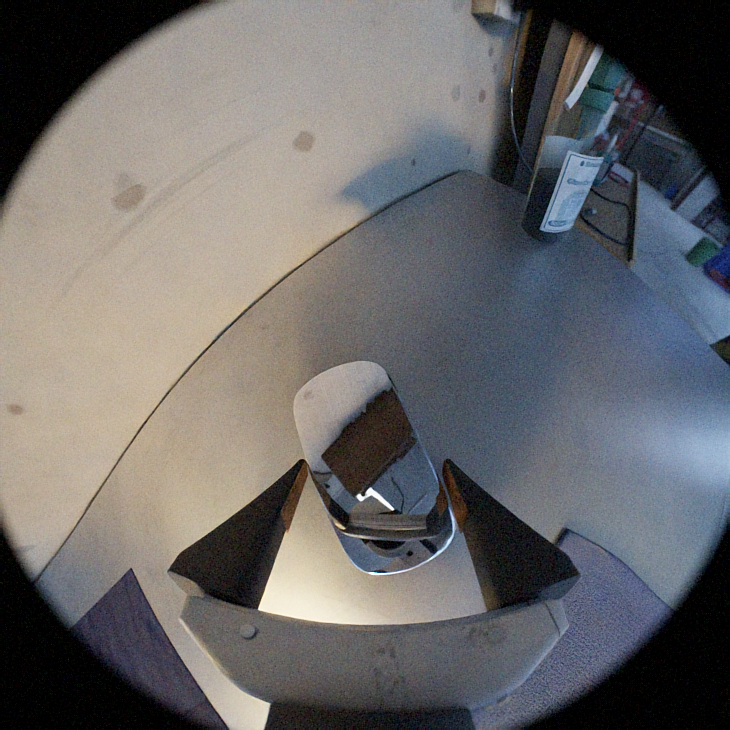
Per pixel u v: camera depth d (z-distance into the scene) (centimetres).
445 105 22.5
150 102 7.0
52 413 12.4
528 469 16.6
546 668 7.9
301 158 19.1
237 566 7.4
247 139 14.1
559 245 25.3
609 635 7.7
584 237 25.7
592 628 8.5
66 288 9.9
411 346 22.2
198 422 22.0
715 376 13.8
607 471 14.5
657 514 11.1
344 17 8.6
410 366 21.5
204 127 10.8
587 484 14.7
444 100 21.6
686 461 11.9
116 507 18.6
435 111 22.7
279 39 8.2
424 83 18.0
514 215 28.2
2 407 8.0
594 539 12.3
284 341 24.1
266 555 9.0
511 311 22.3
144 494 19.2
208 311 24.1
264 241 23.8
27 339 8.6
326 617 13.6
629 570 9.6
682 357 16.1
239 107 11.3
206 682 9.8
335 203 26.5
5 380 7.8
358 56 12.2
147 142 8.7
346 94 15.4
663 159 157.9
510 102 20.5
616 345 18.9
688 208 127.2
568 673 7.2
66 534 17.4
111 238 11.2
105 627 11.4
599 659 7.0
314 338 23.8
